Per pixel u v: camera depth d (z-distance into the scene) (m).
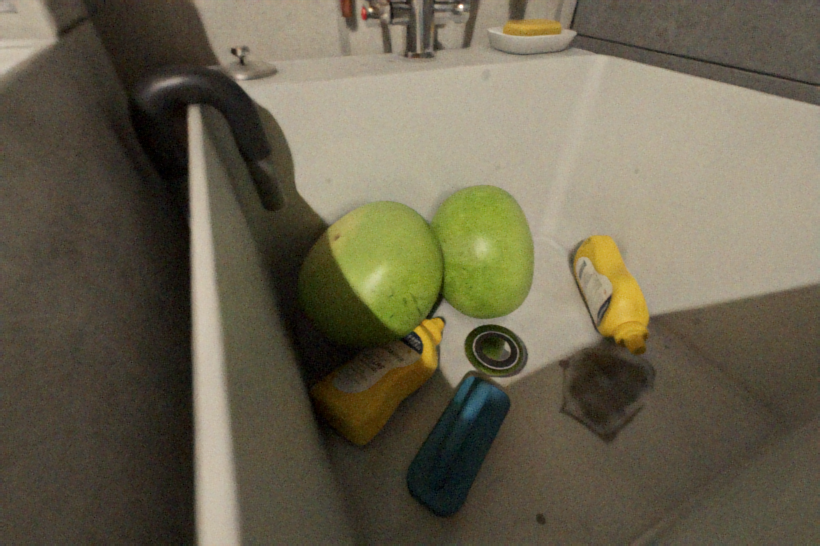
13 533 0.106
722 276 0.450
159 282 0.293
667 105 0.462
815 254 0.370
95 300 0.189
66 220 0.184
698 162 0.445
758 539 0.184
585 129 0.575
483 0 0.561
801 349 0.398
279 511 0.124
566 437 0.412
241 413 0.120
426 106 0.455
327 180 0.451
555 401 0.446
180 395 0.265
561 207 0.657
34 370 0.133
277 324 0.331
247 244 0.315
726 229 0.435
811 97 0.373
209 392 0.109
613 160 0.546
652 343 0.517
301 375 0.394
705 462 0.395
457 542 0.336
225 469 0.093
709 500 0.349
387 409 0.385
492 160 0.551
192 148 0.245
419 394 0.449
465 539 0.338
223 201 0.258
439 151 0.500
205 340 0.124
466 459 0.358
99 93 0.287
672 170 0.474
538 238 0.703
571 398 0.449
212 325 0.129
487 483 0.375
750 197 0.407
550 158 0.604
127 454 0.176
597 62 0.525
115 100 0.322
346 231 0.401
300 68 0.423
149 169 0.364
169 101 0.298
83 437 0.148
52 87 0.213
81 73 0.263
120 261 0.233
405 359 0.417
